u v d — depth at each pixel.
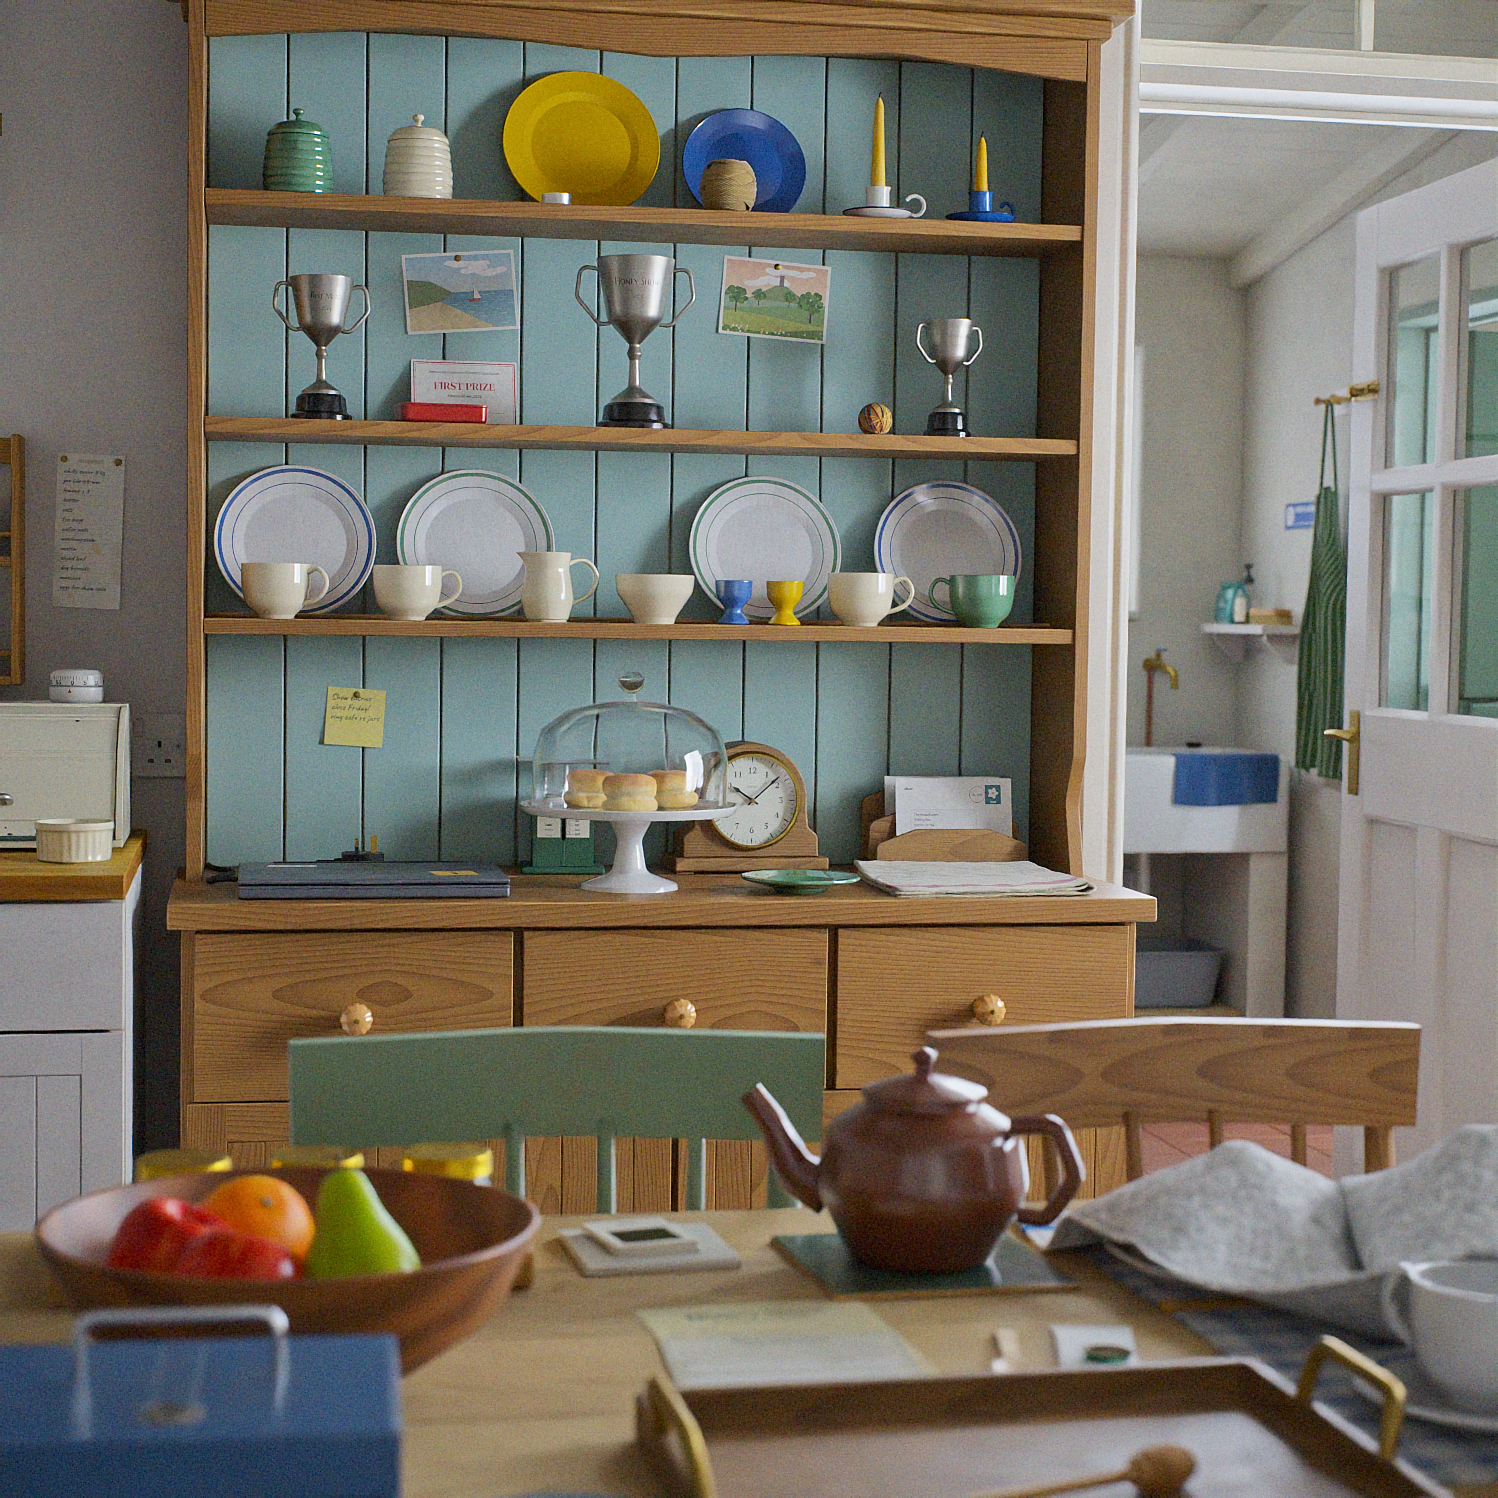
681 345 3.521
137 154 3.396
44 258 3.381
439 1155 1.738
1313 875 6.780
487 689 3.497
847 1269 1.761
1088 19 3.399
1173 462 7.235
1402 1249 1.654
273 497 3.422
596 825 3.535
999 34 3.388
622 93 3.474
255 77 3.398
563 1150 3.130
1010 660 3.630
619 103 3.473
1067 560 3.487
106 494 3.409
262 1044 3.056
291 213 3.288
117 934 2.867
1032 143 3.596
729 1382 1.511
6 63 3.360
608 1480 1.343
